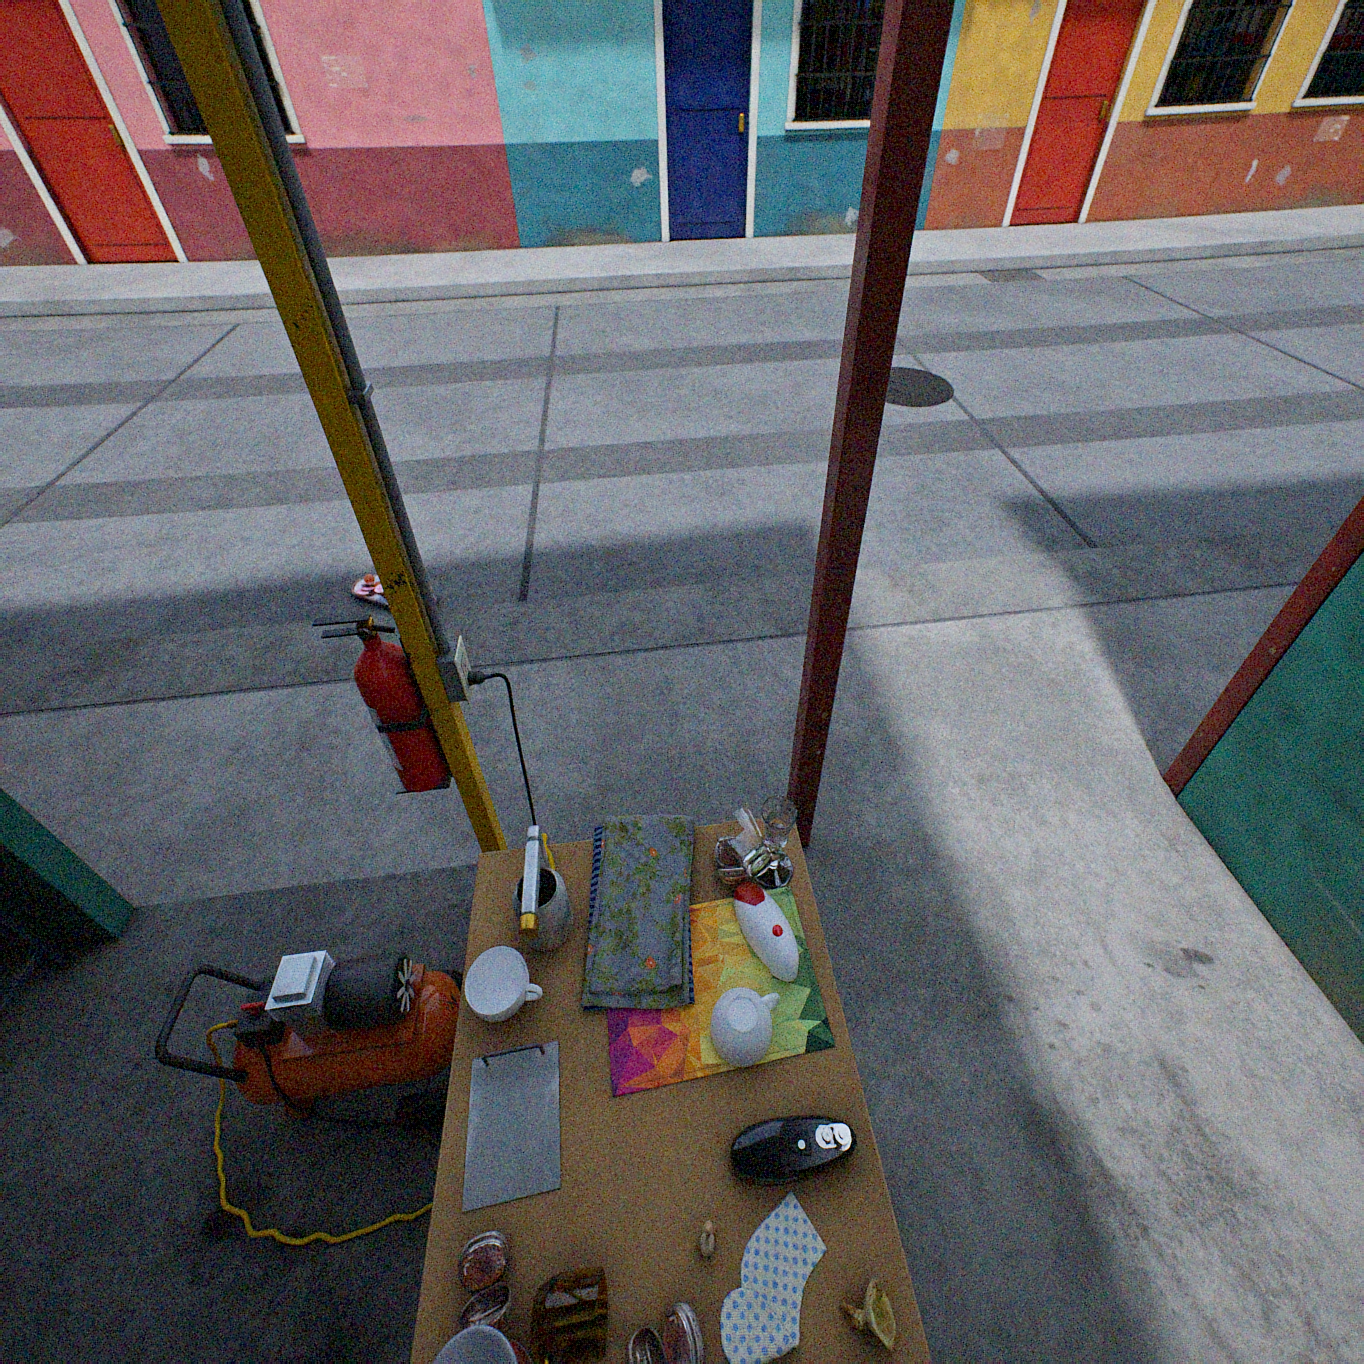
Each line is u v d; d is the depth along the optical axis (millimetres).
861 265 1143
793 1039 1041
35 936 1875
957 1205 1555
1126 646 2913
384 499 1054
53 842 1839
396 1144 1649
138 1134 1675
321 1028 1502
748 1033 989
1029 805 2336
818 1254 859
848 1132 911
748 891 1157
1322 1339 1406
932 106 992
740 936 1159
